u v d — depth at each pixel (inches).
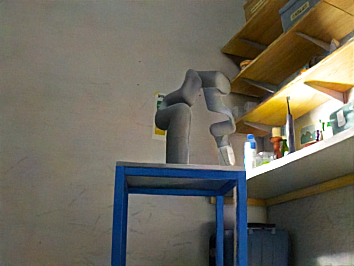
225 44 97.26
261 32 85.84
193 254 77.04
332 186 64.61
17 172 68.87
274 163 56.41
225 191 59.74
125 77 83.67
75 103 77.58
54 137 73.80
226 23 99.86
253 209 85.48
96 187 74.02
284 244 72.15
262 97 95.59
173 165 49.37
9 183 67.61
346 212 60.74
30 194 68.62
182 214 78.91
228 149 77.69
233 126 75.94
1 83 72.58
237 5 103.87
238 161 87.81
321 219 67.21
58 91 76.93
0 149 68.79
